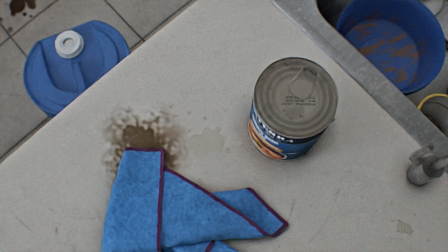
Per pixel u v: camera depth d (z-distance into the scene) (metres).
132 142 0.614
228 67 0.642
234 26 0.658
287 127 0.507
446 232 0.585
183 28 0.657
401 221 0.589
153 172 0.600
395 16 0.838
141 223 0.571
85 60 1.163
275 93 0.517
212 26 0.658
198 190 0.589
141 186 0.594
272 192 0.599
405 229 0.586
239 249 0.580
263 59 0.646
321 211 0.593
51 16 1.548
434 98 0.756
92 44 1.174
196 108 0.627
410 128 0.618
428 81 0.754
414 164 0.575
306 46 0.651
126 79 0.638
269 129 0.509
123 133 0.617
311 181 0.603
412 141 0.617
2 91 1.479
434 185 0.601
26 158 0.609
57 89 1.119
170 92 0.633
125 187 0.589
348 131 0.620
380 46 0.845
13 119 1.455
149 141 0.615
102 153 0.611
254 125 0.557
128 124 0.621
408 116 0.623
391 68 0.834
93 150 0.612
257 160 0.609
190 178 0.603
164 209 0.579
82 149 0.612
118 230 0.567
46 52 1.169
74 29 1.185
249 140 0.616
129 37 1.528
